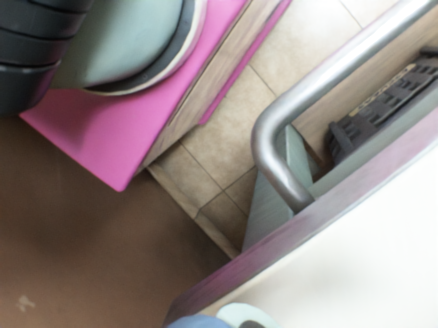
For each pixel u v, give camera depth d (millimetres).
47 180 654
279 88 987
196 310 148
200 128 1035
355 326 142
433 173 122
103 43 262
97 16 243
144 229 820
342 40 937
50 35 171
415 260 131
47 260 535
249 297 141
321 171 611
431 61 465
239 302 143
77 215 666
